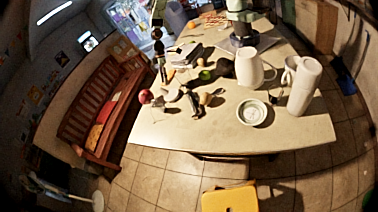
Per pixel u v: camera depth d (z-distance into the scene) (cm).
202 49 68.4
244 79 36.8
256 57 31.3
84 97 148.8
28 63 133.5
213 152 33.9
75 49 290.3
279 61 42.2
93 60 168.1
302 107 23.8
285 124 28.5
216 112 41.9
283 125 28.7
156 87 67.7
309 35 100.7
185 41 92.5
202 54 67.8
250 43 51.7
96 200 106.5
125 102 156.9
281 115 30.6
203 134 39.0
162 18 40.2
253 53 31.8
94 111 168.7
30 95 150.9
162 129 47.4
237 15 43.1
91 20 334.6
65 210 96.7
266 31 58.8
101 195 112.8
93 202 101.5
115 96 178.7
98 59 177.3
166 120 49.4
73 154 122.0
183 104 50.8
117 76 210.0
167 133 45.2
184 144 39.5
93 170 127.8
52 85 224.1
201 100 42.7
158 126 49.3
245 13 39.7
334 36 67.4
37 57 162.6
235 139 33.4
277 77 38.6
